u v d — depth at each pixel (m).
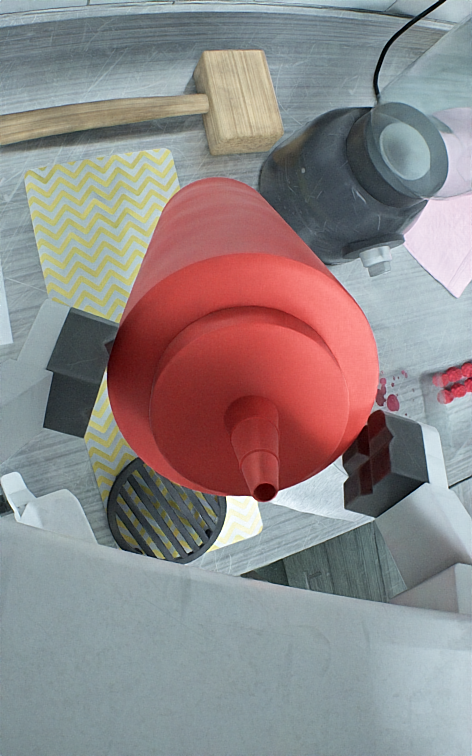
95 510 0.561
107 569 0.063
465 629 0.077
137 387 0.106
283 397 0.097
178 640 0.060
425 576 0.106
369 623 0.072
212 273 0.097
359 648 0.068
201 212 0.145
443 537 0.101
